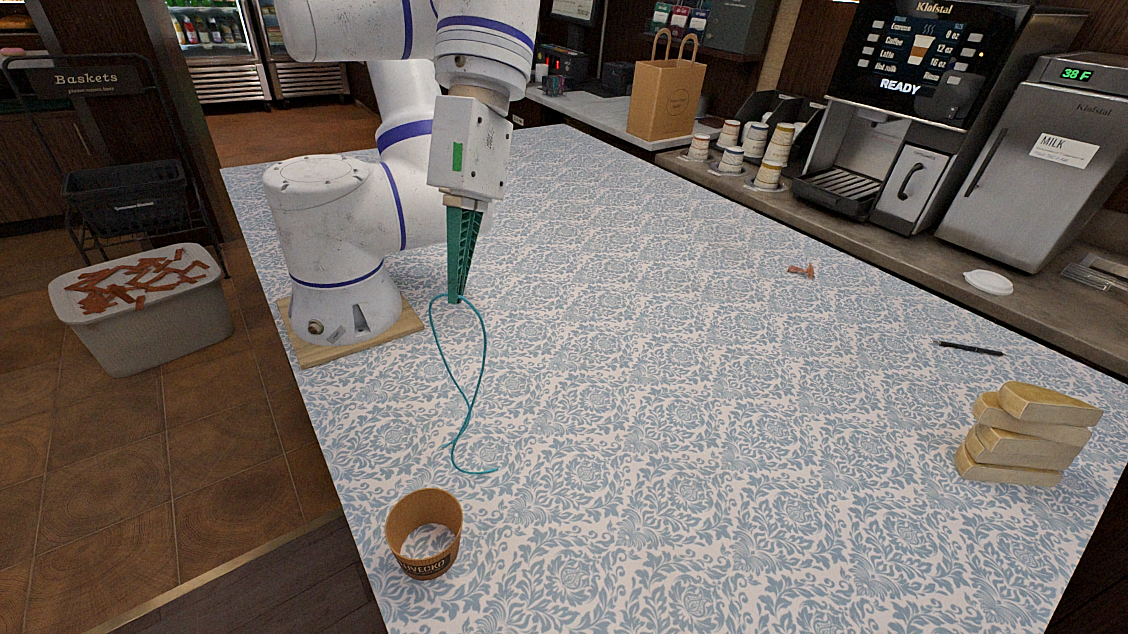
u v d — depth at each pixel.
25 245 2.640
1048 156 1.105
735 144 1.888
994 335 1.037
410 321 0.925
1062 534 0.663
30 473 1.566
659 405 0.808
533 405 0.790
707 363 0.902
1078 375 0.946
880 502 0.685
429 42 0.562
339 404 0.765
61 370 1.930
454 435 0.731
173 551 1.400
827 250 1.310
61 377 1.901
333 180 0.746
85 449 1.650
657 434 0.758
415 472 0.675
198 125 2.470
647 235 1.312
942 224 1.307
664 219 1.402
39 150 2.555
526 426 0.754
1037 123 1.105
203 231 2.709
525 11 0.474
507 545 0.601
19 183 2.573
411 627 0.522
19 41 2.475
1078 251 1.360
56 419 1.741
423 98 0.855
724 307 1.056
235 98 4.654
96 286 1.902
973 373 0.930
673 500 0.666
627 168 1.729
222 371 1.983
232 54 4.649
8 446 1.640
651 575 0.583
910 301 1.127
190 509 1.504
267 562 1.392
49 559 1.361
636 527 0.631
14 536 1.405
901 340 1.001
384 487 0.654
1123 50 1.271
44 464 1.595
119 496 1.523
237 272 2.564
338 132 4.530
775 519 0.653
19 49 2.381
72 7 2.023
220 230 2.755
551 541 0.608
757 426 0.785
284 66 4.756
